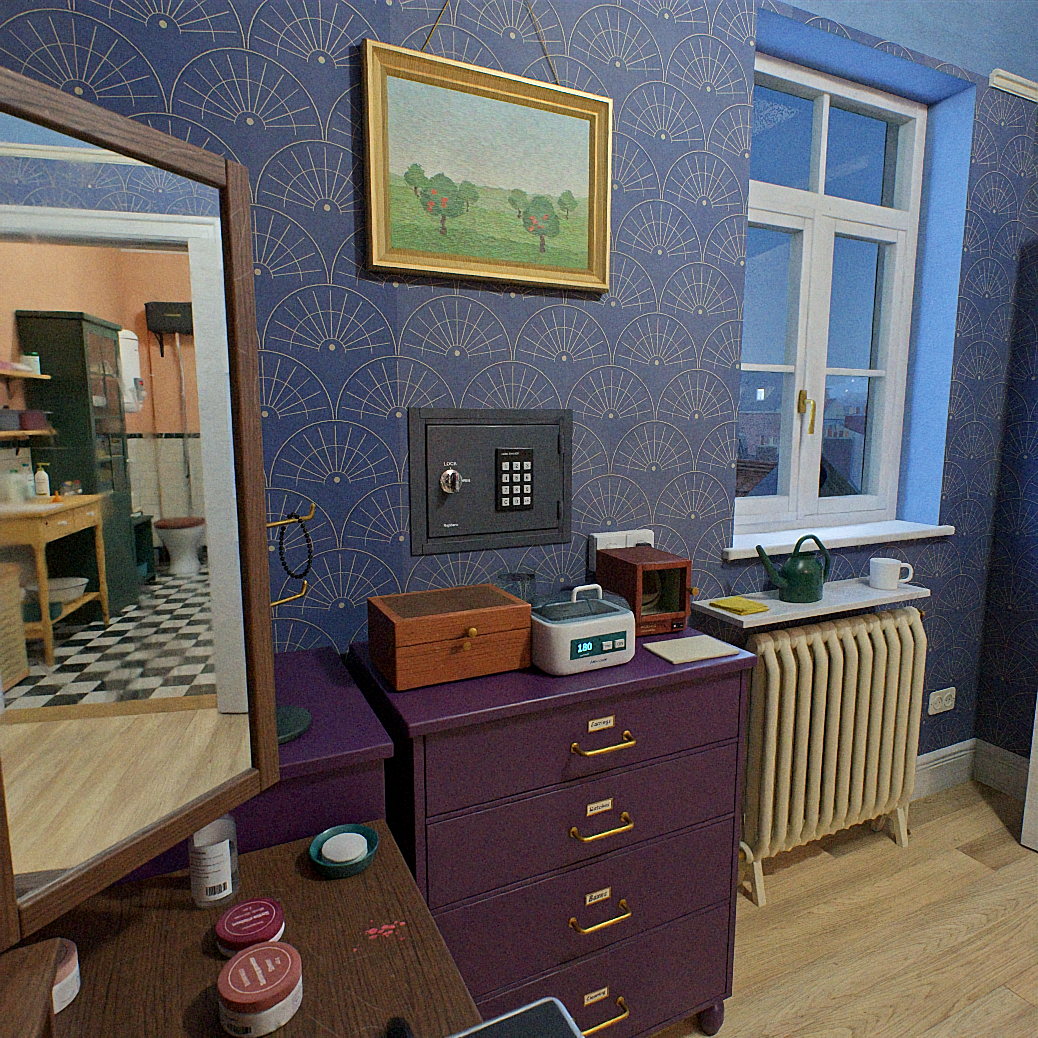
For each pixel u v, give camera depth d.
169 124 1.201
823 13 1.812
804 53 1.934
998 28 2.122
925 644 2.048
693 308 1.745
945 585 2.360
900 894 1.933
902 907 1.882
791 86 2.022
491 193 1.462
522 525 1.598
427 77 1.364
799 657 1.850
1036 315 2.293
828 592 1.967
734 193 1.756
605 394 1.662
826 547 2.025
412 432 1.458
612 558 1.526
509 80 1.426
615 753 1.256
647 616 1.459
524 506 1.585
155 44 1.177
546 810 1.205
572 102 1.503
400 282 1.412
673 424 1.763
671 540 1.808
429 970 0.723
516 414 1.560
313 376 1.360
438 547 1.517
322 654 1.366
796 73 1.993
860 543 2.089
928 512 2.329
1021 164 2.253
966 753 2.518
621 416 1.691
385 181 1.353
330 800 0.978
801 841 1.965
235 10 1.223
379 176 1.344
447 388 1.485
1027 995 1.595
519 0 1.447
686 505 1.816
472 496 1.533
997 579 2.455
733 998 1.585
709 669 1.314
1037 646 2.350
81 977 0.712
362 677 1.390
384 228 1.365
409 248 1.400
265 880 0.863
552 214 1.530
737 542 1.982
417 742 1.079
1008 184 2.237
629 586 1.463
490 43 1.431
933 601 2.341
